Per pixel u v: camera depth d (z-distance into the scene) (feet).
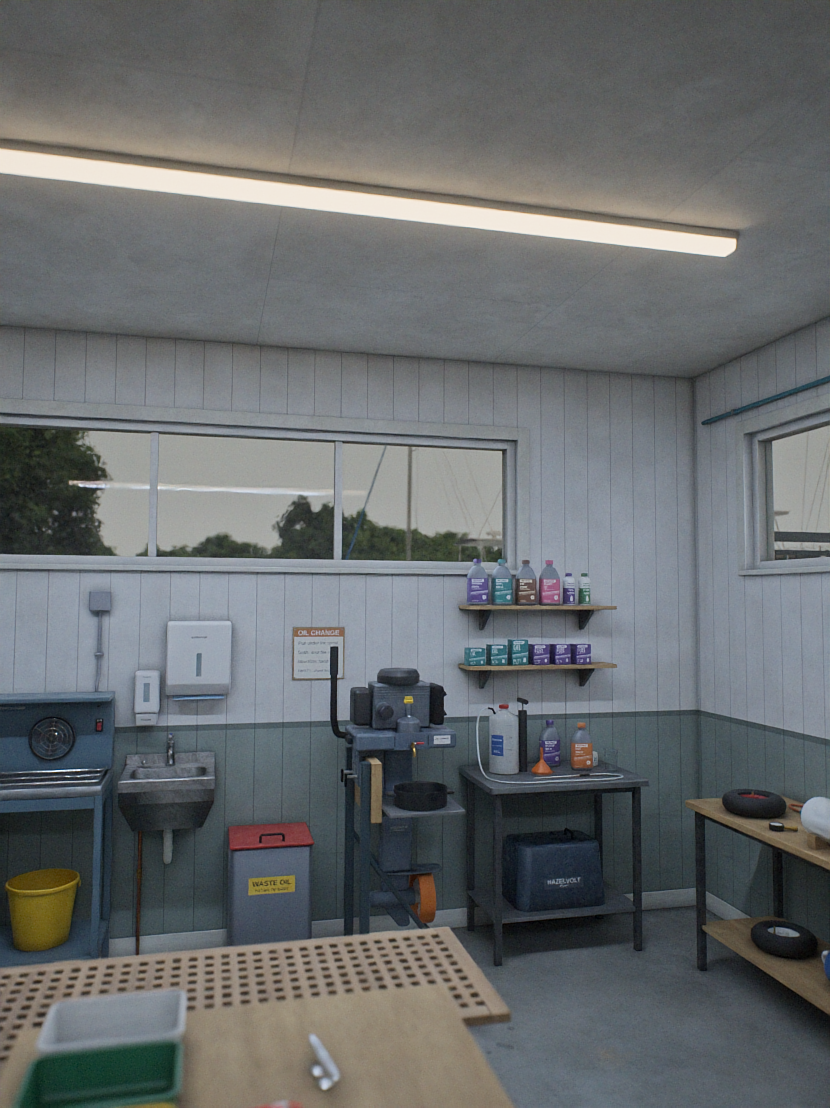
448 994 6.352
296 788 13.146
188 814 11.847
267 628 13.176
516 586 13.713
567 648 13.783
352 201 8.163
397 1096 4.290
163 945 12.530
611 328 12.468
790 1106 8.832
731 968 12.143
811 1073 9.452
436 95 6.727
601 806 14.114
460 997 6.367
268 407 13.373
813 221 8.925
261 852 11.789
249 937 11.687
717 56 6.228
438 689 12.319
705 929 11.992
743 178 8.024
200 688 12.518
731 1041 10.130
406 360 13.969
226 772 12.905
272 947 7.187
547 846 12.781
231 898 11.687
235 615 13.069
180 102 6.840
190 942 12.624
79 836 12.353
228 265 10.182
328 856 13.207
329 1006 5.234
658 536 14.912
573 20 5.849
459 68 6.384
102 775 12.257
